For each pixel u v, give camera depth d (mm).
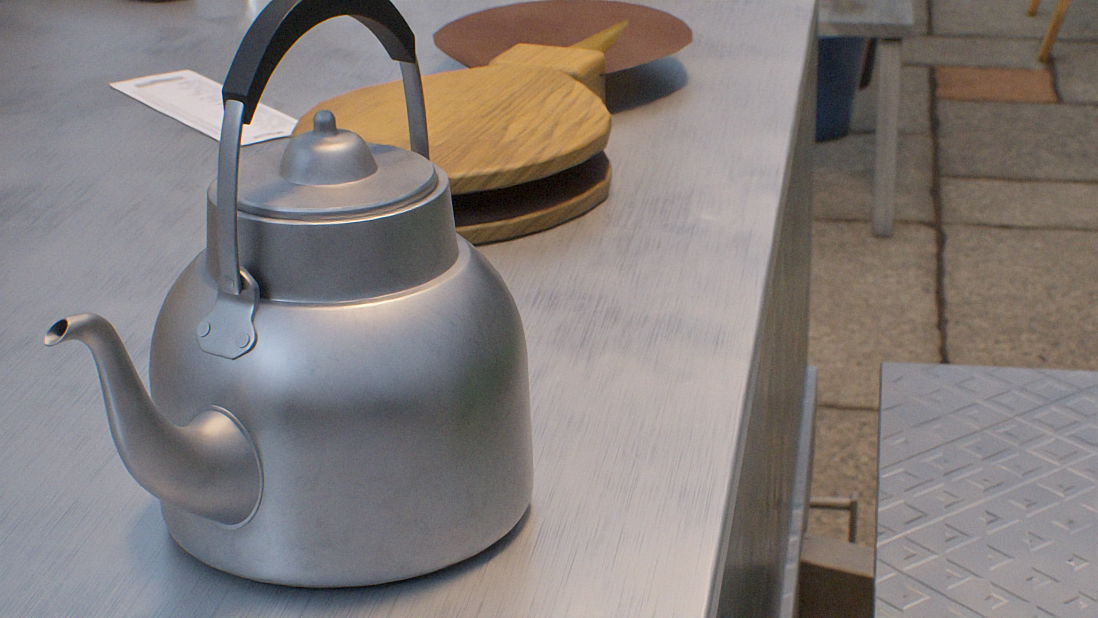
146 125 1224
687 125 1225
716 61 1359
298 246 683
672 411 851
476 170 1017
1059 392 1580
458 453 707
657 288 979
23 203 1093
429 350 693
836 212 4112
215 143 1191
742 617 1117
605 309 955
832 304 3658
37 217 1072
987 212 4119
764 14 1479
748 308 956
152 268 1003
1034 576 1315
